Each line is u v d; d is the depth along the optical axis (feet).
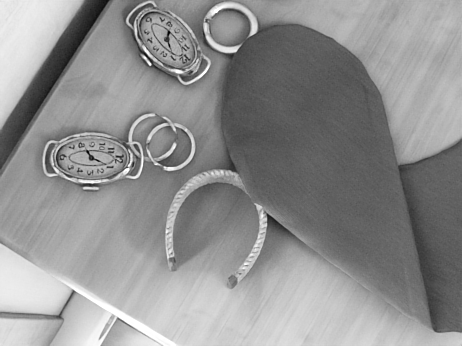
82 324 2.470
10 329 1.882
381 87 1.225
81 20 1.323
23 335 2.046
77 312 2.476
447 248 1.174
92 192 1.197
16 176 1.200
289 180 1.143
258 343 1.163
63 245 1.184
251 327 1.166
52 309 2.350
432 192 1.189
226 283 1.177
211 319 1.168
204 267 1.180
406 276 1.138
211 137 1.211
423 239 1.176
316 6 1.245
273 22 1.241
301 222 1.132
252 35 1.216
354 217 1.166
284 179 1.139
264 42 1.209
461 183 1.191
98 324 2.472
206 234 1.188
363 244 1.151
